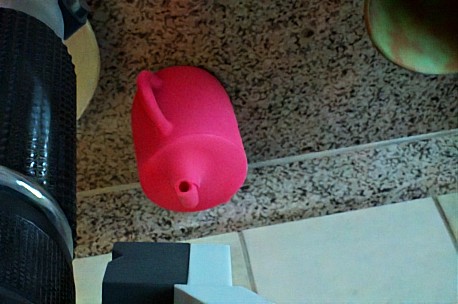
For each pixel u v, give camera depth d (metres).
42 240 0.110
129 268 0.104
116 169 0.681
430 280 0.633
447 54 0.599
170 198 0.583
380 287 0.632
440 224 0.669
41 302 0.101
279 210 0.670
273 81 0.647
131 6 0.582
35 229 0.111
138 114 0.596
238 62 0.630
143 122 0.586
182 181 0.513
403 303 0.621
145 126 0.582
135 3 0.581
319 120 0.682
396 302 0.622
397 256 0.650
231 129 0.579
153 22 0.593
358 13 0.618
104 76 0.617
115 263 0.106
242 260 0.656
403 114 0.694
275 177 0.693
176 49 0.612
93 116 0.640
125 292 0.100
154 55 0.612
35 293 0.101
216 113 0.580
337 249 0.658
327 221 0.677
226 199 0.598
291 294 0.632
